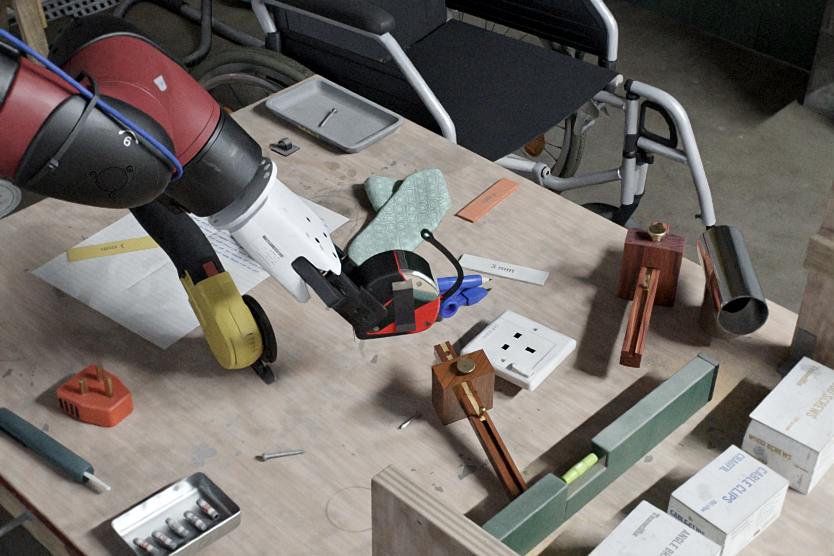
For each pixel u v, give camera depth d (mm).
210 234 1435
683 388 1169
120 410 1183
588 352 1284
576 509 1106
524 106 2293
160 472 1140
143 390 1227
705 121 3241
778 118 3259
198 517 1097
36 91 803
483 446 1145
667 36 3624
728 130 3206
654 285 1298
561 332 1308
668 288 1329
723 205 2932
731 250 1283
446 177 1541
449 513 745
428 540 750
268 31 2218
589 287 1370
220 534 1075
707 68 3472
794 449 1115
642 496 1127
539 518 1056
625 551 999
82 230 1439
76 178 833
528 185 1530
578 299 1353
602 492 1130
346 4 2043
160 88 912
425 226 1441
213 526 1089
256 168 1018
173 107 951
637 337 1238
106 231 1436
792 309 2626
